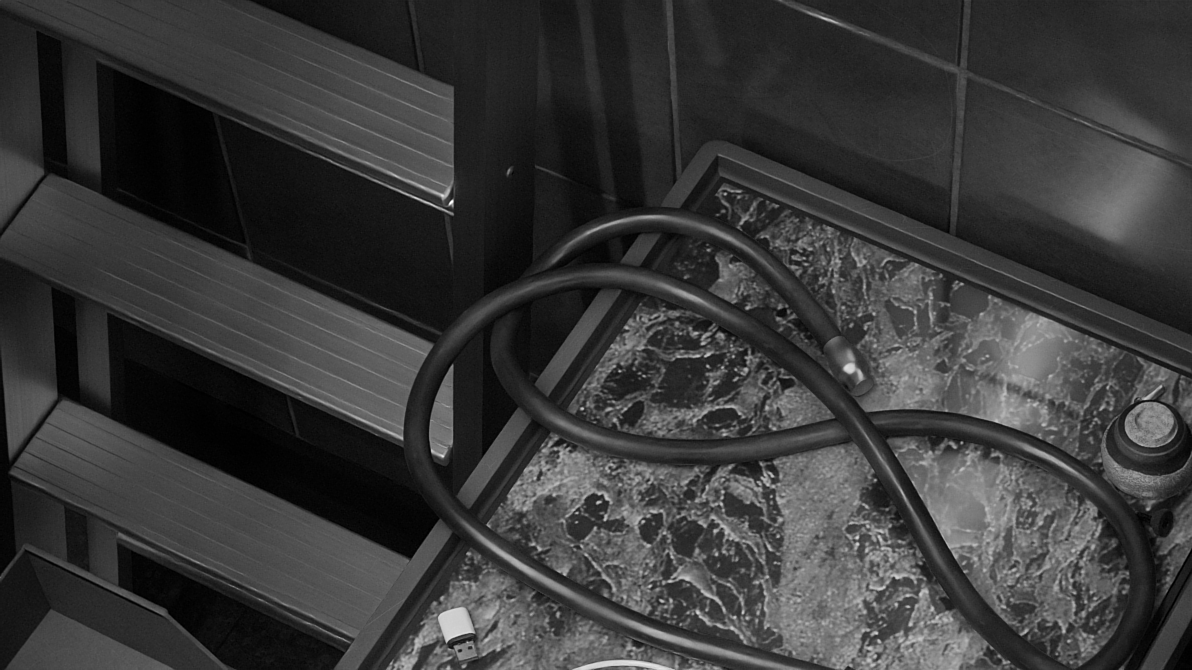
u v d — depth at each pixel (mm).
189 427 2762
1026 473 1858
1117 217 1862
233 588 2402
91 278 2112
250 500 2272
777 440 1852
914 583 1820
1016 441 1851
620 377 1894
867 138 1920
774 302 1921
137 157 2405
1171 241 1855
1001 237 1935
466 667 1794
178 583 2741
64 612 1788
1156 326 1896
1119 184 1835
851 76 1878
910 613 1810
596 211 2142
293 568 2245
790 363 1868
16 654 1780
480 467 1847
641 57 1969
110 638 1785
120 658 1778
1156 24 1705
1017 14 1756
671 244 1949
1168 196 1822
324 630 2382
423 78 1917
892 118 1891
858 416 1842
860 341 1906
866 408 1882
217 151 2335
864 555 1830
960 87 1838
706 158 1962
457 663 1795
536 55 1856
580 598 1798
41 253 2123
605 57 1988
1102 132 1805
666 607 1813
